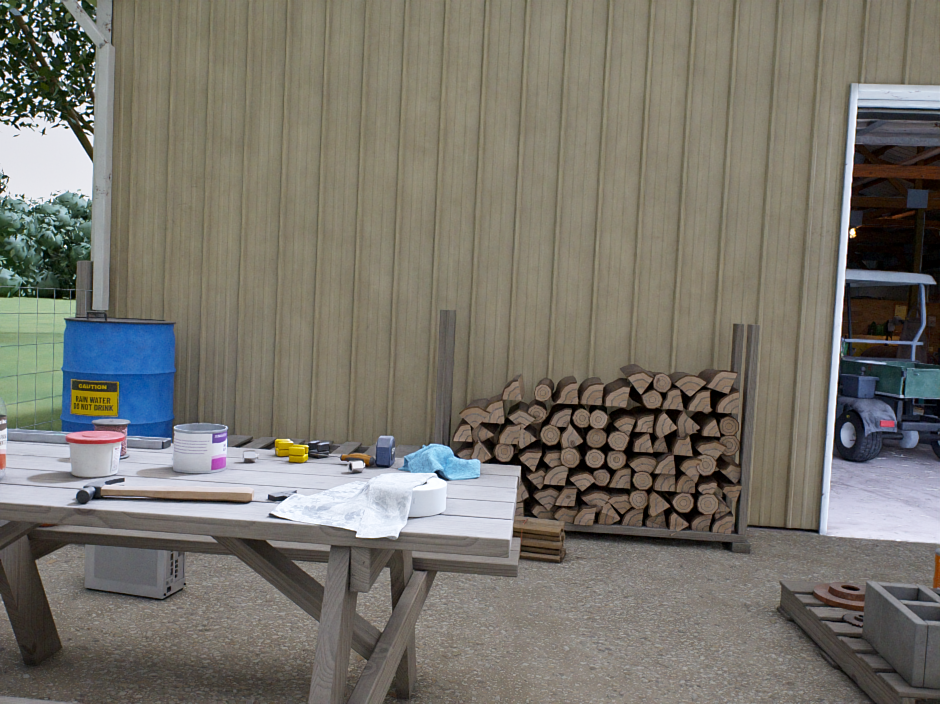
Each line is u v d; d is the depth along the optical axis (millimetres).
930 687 2458
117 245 5043
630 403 4789
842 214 4626
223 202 4972
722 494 4660
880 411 6979
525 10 4748
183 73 4957
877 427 6918
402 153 4844
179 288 5020
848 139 4603
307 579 1970
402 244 4885
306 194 4921
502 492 1919
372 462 2129
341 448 4574
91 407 4338
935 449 7553
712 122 4688
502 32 4771
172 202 4999
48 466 1964
